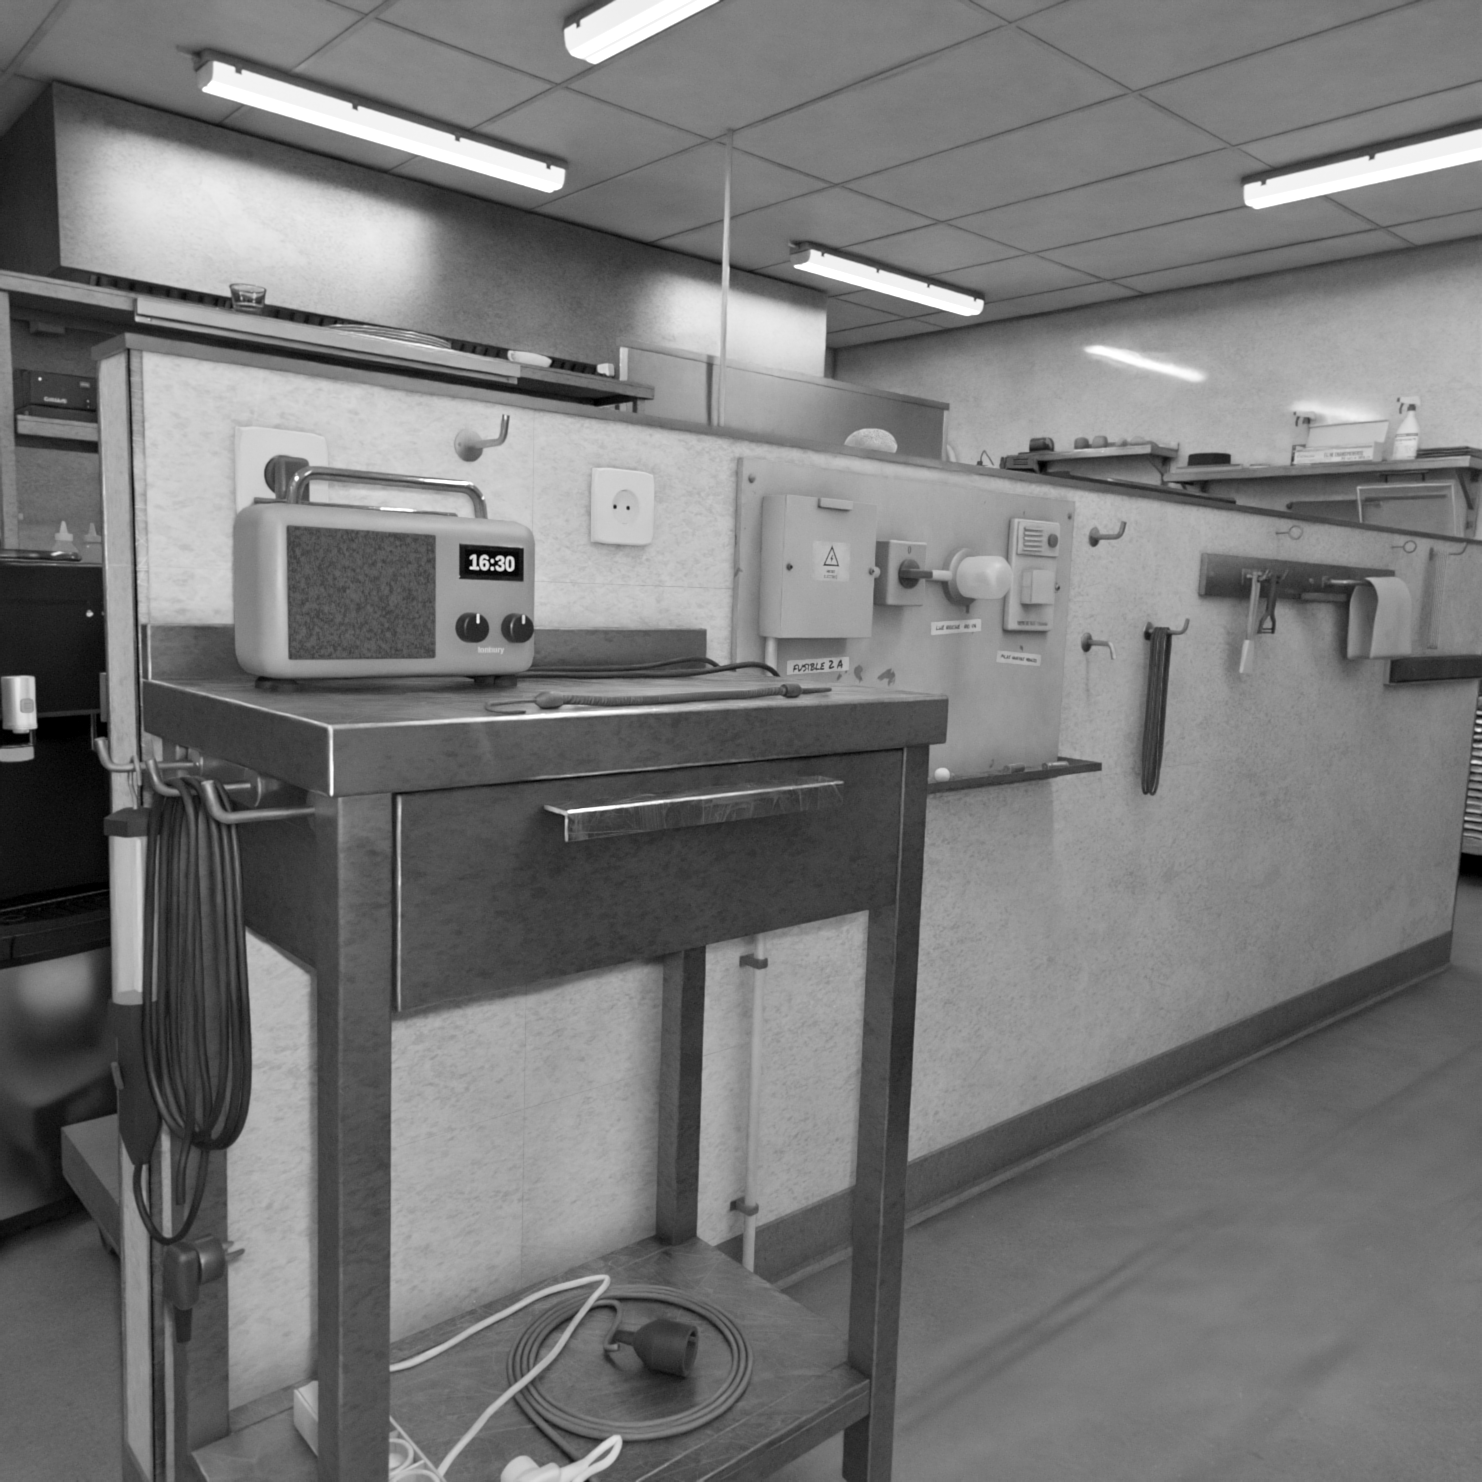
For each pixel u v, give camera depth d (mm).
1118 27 3304
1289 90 3671
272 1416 1219
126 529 1112
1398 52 3409
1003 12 3239
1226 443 5849
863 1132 1292
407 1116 1343
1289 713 2677
